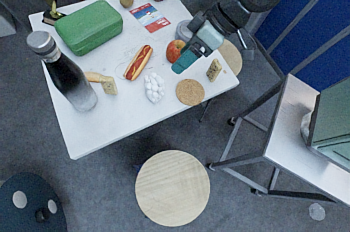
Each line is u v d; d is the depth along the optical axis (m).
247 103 1.467
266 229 1.148
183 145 1.279
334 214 1.245
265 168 1.299
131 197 1.117
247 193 1.220
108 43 0.611
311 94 0.716
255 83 1.549
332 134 0.474
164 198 0.715
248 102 1.471
